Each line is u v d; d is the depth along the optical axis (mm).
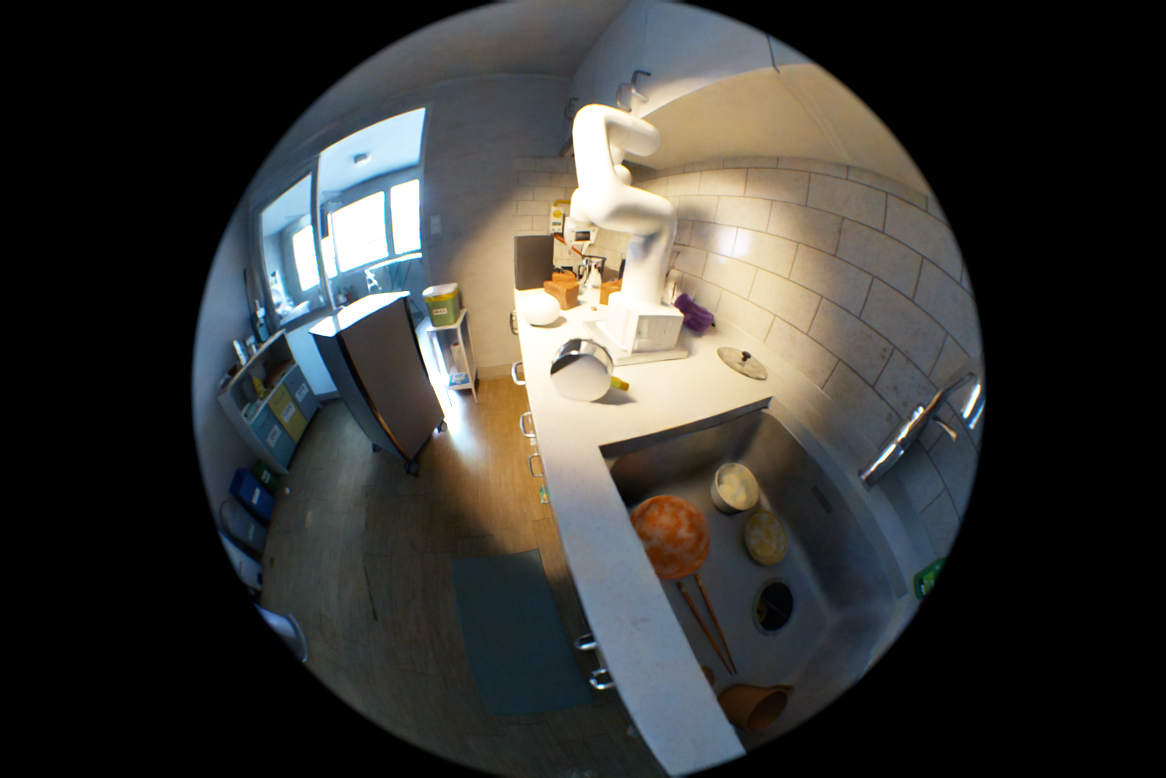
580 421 282
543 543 846
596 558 157
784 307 395
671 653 86
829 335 296
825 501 236
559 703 263
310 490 622
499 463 1151
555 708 239
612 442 261
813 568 213
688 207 590
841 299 247
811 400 357
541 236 656
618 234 1092
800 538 271
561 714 217
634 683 67
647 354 400
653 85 174
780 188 274
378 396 724
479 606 566
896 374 148
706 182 474
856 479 194
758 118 130
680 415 306
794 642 110
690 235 630
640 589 135
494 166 839
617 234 1102
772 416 370
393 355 779
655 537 330
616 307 393
